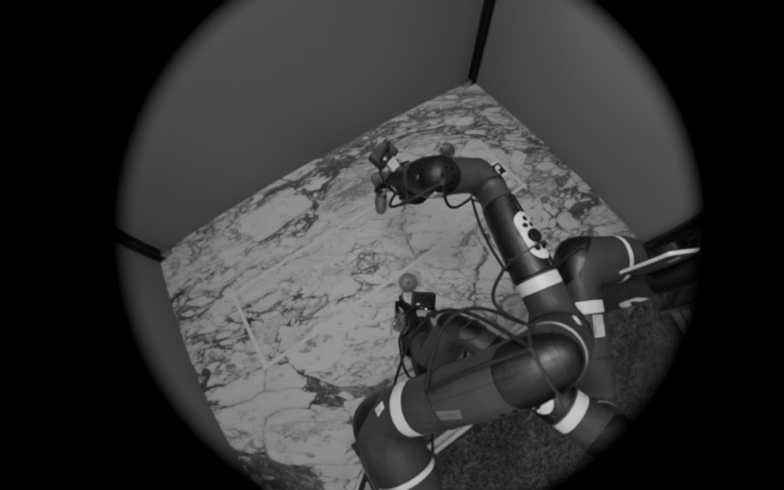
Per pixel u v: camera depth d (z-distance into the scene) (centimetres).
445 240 108.9
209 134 82.3
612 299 70.7
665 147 78.9
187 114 72.0
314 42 80.2
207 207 105.4
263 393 86.4
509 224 53.1
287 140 105.9
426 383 41.5
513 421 147.8
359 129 126.6
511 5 97.9
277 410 84.4
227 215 113.5
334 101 104.8
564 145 119.1
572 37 86.0
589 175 115.9
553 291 46.6
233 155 95.0
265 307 98.2
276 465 76.8
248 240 108.8
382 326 96.0
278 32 70.8
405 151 126.5
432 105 138.4
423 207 114.9
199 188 95.8
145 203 83.2
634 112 82.8
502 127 132.8
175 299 98.5
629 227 110.6
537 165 123.7
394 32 94.3
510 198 56.1
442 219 112.6
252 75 76.5
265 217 113.0
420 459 47.4
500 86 131.6
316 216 113.2
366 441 47.8
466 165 55.8
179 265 104.2
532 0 88.9
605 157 103.8
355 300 99.6
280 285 101.6
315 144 117.2
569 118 108.6
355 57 94.0
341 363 91.0
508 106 135.2
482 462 140.8
